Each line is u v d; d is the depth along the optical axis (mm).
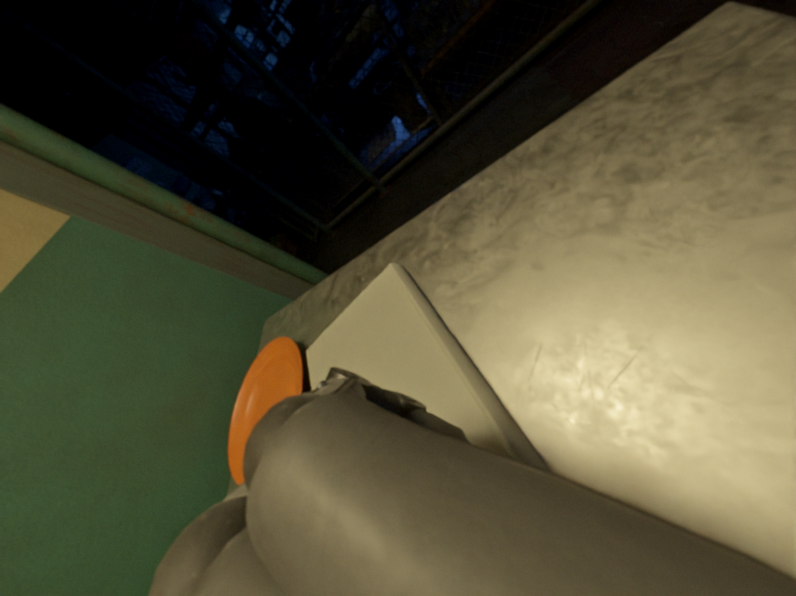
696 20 929
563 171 204
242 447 348
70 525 272
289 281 638
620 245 160
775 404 104
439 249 263
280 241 2572
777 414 103
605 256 163
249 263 570
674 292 136
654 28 1024
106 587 274
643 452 122
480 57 1792
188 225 480
